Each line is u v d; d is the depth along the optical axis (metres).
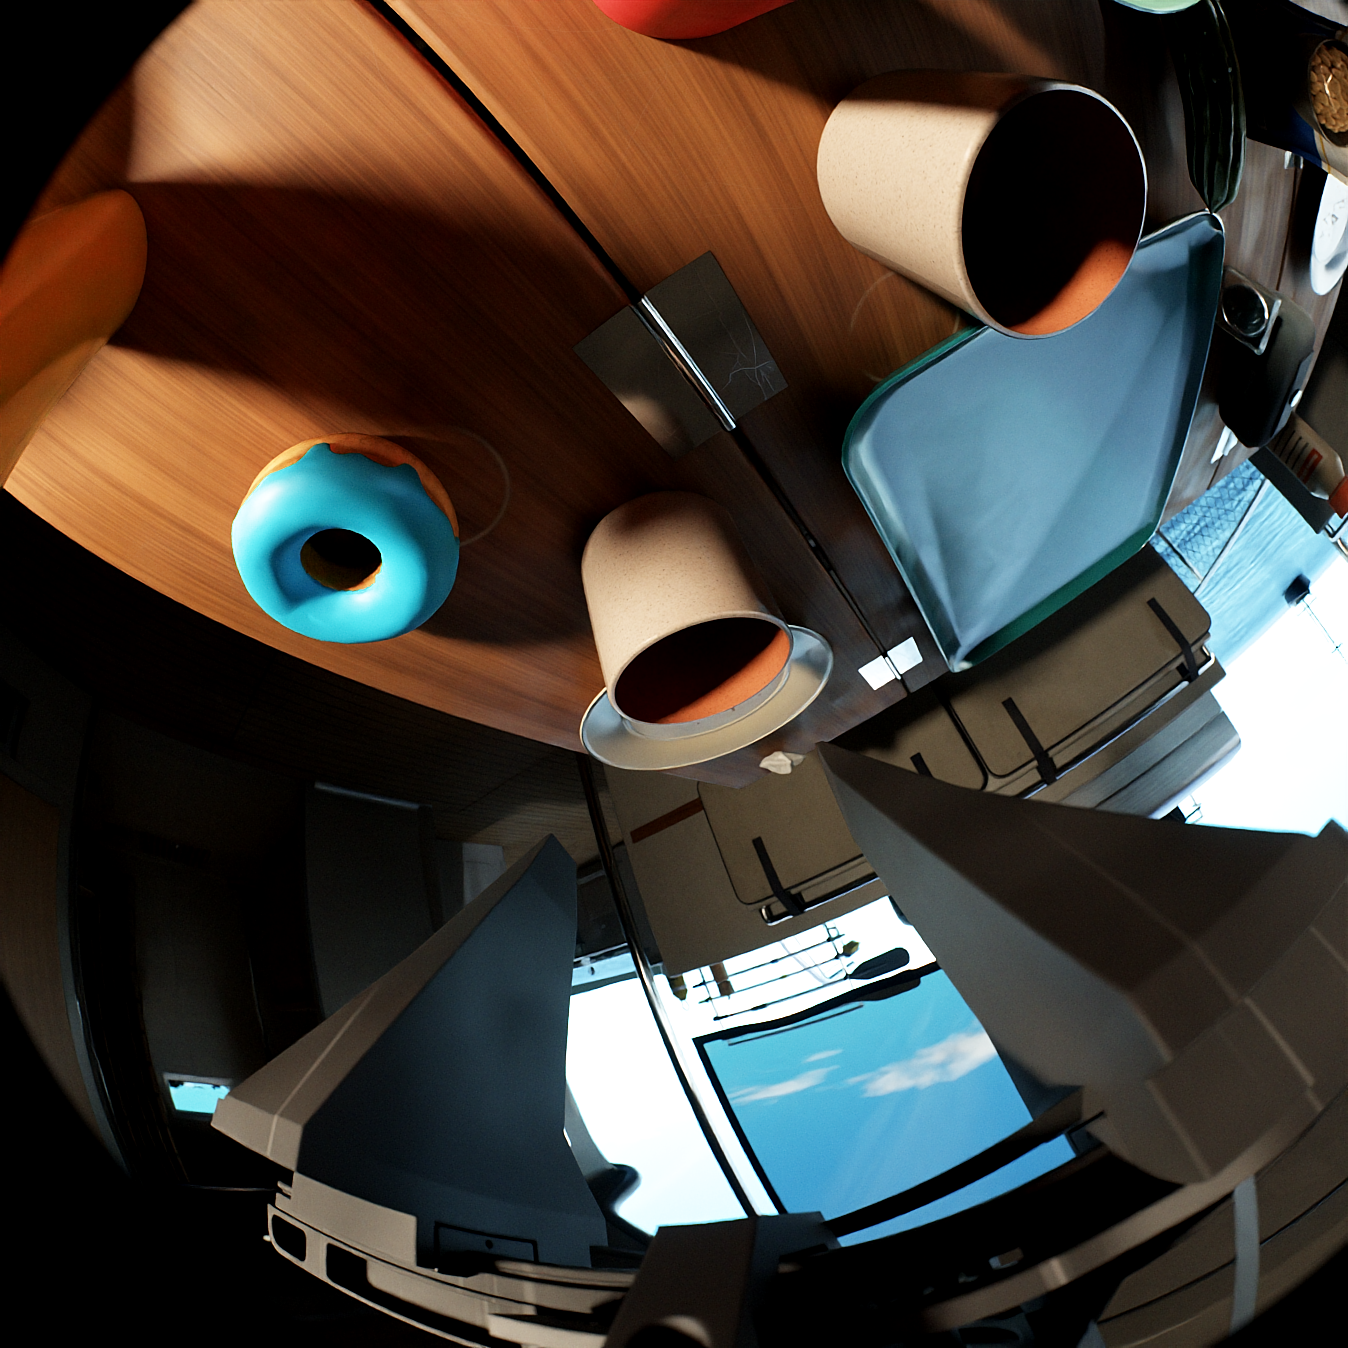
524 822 2.382
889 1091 0.868
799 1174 0.821
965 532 0.340
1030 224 0.132
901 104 0.083
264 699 1.012
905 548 0.318
